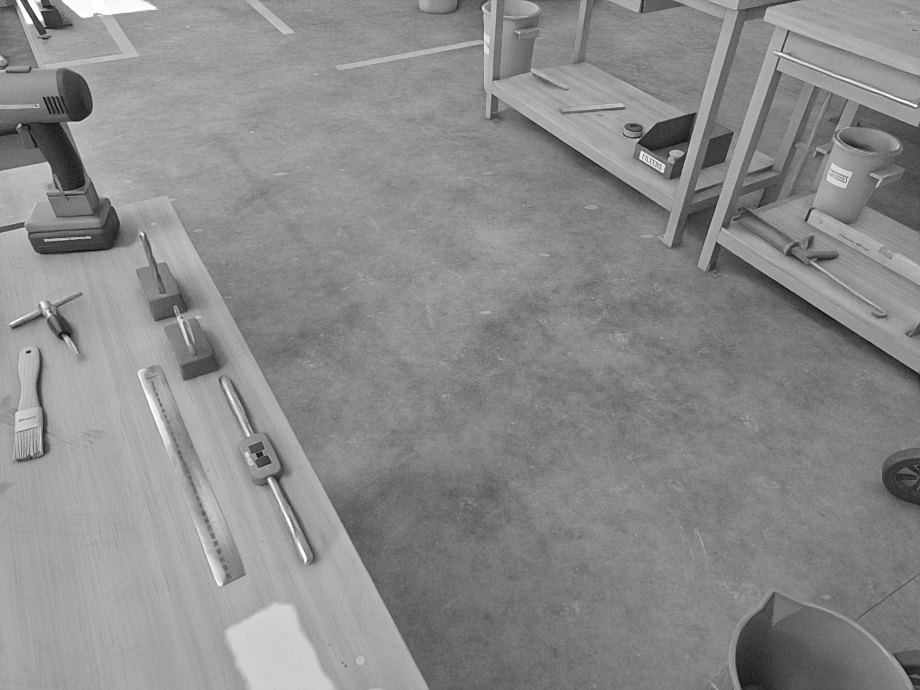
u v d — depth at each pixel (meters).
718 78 2.216
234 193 2.893
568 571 1.631
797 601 1.299
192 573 0.637
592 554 1.666
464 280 2.477
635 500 1.785
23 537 0.662
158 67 3.889
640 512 1.758
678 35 4.483
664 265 2.571
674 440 1.939
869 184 2.312
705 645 1.509
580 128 2.973
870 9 1.954
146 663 0.577
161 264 0.940
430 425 1.960
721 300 2.420
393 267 2.526
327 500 0.699
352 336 2.237
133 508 0.688
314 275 2.479
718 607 1.574
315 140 3.274
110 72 3.816
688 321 2.330
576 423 1.978
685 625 1.541
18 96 0.861
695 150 2.393
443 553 1.659
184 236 1.048
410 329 2.269
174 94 3.624
